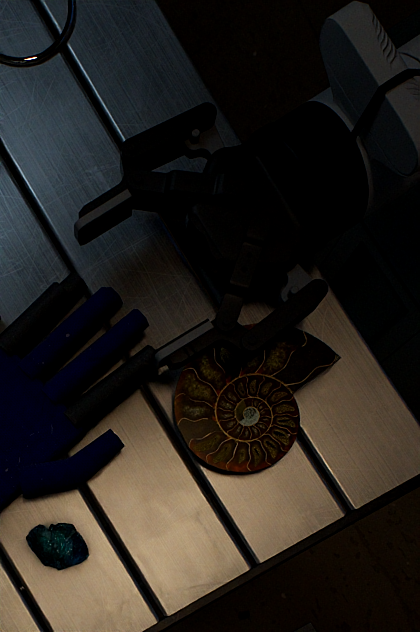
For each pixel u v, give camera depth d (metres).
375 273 1.042
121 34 0.562
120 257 0.551
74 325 0.523
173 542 0.534
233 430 0.525
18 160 0.558
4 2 0.567
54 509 0.538
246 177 0.495
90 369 0.521
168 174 0.495
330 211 0.480
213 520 0.534
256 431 0.524
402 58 0.436
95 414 0.522
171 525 0.535
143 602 0.531
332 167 0.469
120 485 0.538
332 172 0.469
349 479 0.534
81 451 0.518
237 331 0.492
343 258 1.044
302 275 0.496
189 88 0.558
